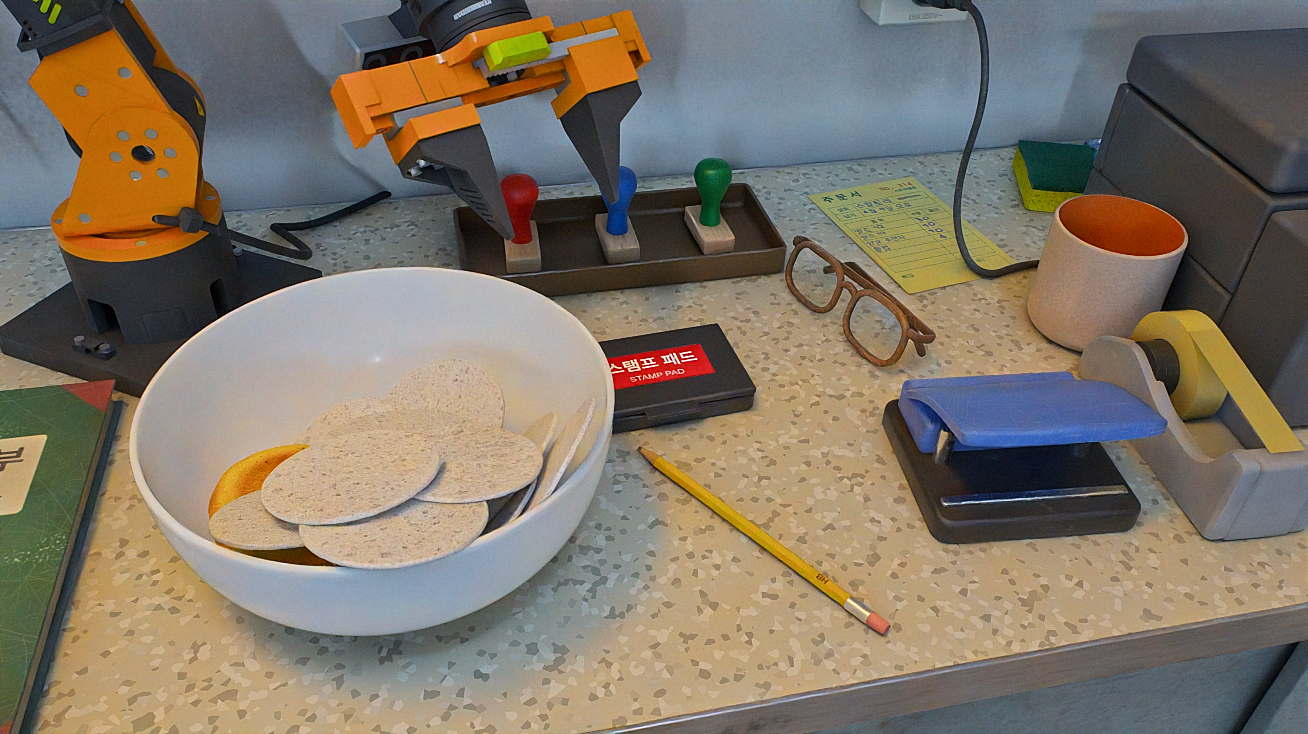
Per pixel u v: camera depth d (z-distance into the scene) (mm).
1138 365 613
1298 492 550
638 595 528
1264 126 609
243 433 555
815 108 870
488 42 553
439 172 572
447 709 474
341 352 592
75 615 509
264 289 701
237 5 722
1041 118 927
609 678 489
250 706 473
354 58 625
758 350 690
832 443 621
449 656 496
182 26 722
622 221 755
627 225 762
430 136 539
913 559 552
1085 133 948
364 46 622
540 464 479
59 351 643
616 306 724
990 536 559
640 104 833
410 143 544
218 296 674
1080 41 888
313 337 581
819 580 529
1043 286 692
